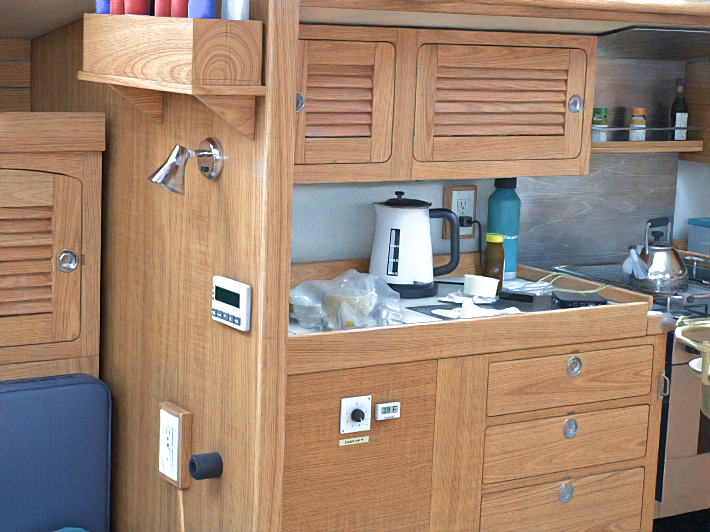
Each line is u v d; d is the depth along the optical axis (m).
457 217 3.558
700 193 4.337
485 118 3.463
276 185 2.371
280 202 2.380
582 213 4.061
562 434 3.331
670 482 3.578
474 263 3.871
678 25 3.556
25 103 3.174
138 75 2.441
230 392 2.510
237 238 2.460
